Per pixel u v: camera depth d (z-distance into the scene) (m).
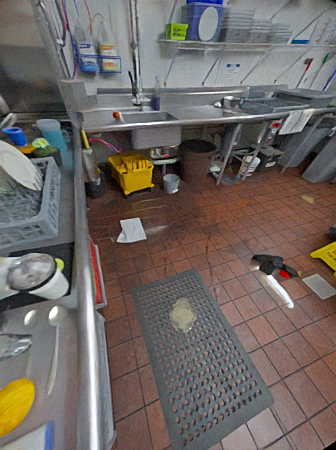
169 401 0.905
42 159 0.828
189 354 1.051
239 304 1.272
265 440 0.842
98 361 0.332
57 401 0.333
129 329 1.136
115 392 0.929
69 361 0.373
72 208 0.725
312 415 0.906
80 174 0.805
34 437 0.292
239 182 2.489
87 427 0.271
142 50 1.688
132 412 0.885
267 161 2.525
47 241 0.599
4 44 0.930
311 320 1.214
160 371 0.983
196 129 2.476
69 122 1.767
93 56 1.504
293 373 1.014
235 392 0.938
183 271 1.449
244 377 0.989
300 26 1.993
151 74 1.841
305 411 0.914
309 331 1.166
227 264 1.515
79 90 1.099
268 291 1.349
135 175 1.908
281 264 1.467
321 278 1.442
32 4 0.869
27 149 0.914
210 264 1.507
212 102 2.203
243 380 0.972
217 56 1.922
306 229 1.852
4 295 0.463
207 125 2.484
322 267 1.522
